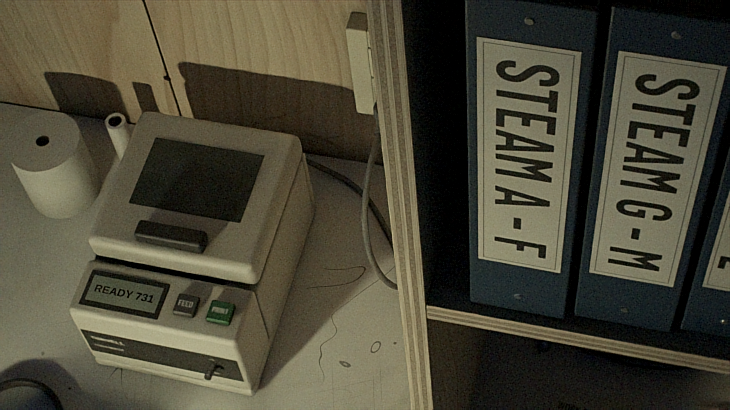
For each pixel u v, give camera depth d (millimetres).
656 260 744
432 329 891
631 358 1250
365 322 1153
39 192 1207
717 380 1253
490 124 670
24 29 1212
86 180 1224
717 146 643
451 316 842
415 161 706
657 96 622
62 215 1239
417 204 740
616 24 588
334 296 1170
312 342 1147
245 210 1079
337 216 1217
